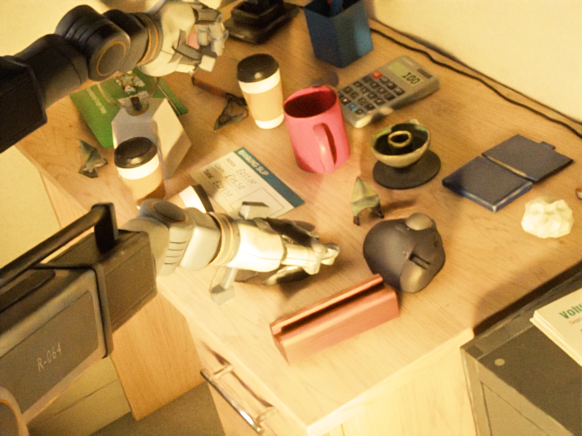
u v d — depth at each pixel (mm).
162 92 2237
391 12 2193
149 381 2707
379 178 1901
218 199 1991
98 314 1245
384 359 1628
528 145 1850
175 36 1546
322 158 1900
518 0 1859
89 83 2390
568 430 1420
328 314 1680
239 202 1968
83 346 1212
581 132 1845
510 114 1928
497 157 1843
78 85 1454
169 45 1545
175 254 1467
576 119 1871
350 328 1665
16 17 2311
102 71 1465
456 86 2024
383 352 1638
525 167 1809
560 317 1531
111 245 1342
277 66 2045
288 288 1787
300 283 1787
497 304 1640
